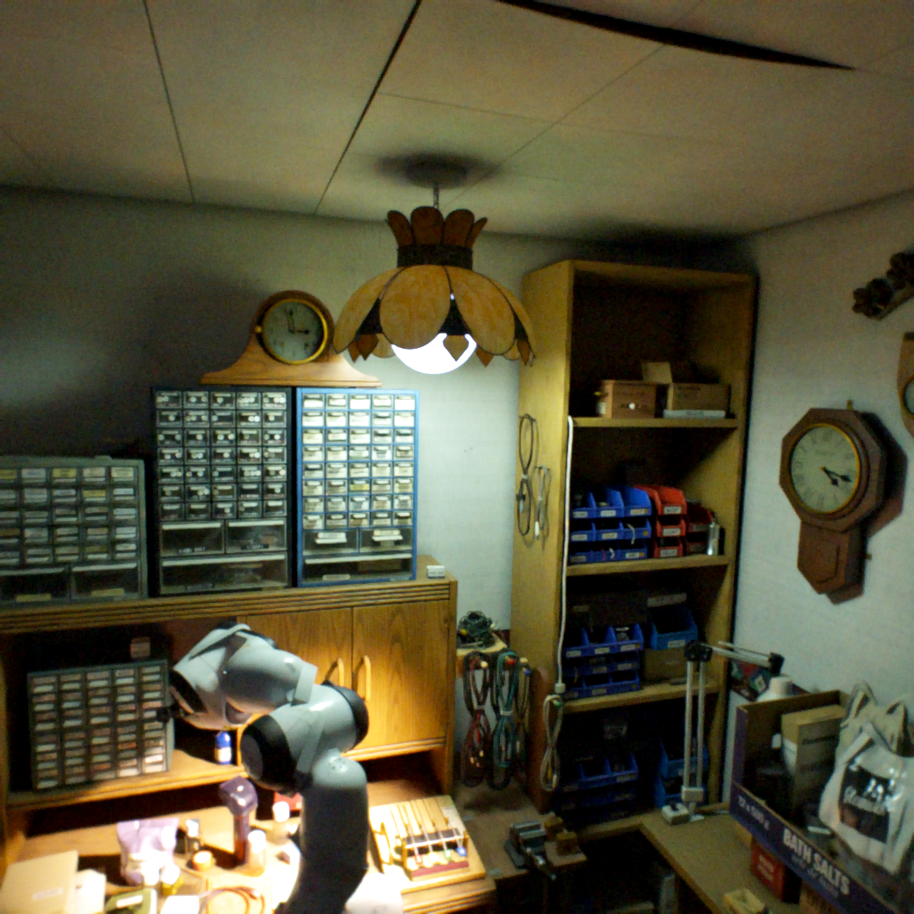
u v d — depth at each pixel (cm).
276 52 92.0
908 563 151.6
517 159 132.8
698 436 214.1
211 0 79.6
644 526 195.6
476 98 103.7
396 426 171.8
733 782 156.4
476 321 127.4
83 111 114.7
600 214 176.8
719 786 212.5
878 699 159.1
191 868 157.8
